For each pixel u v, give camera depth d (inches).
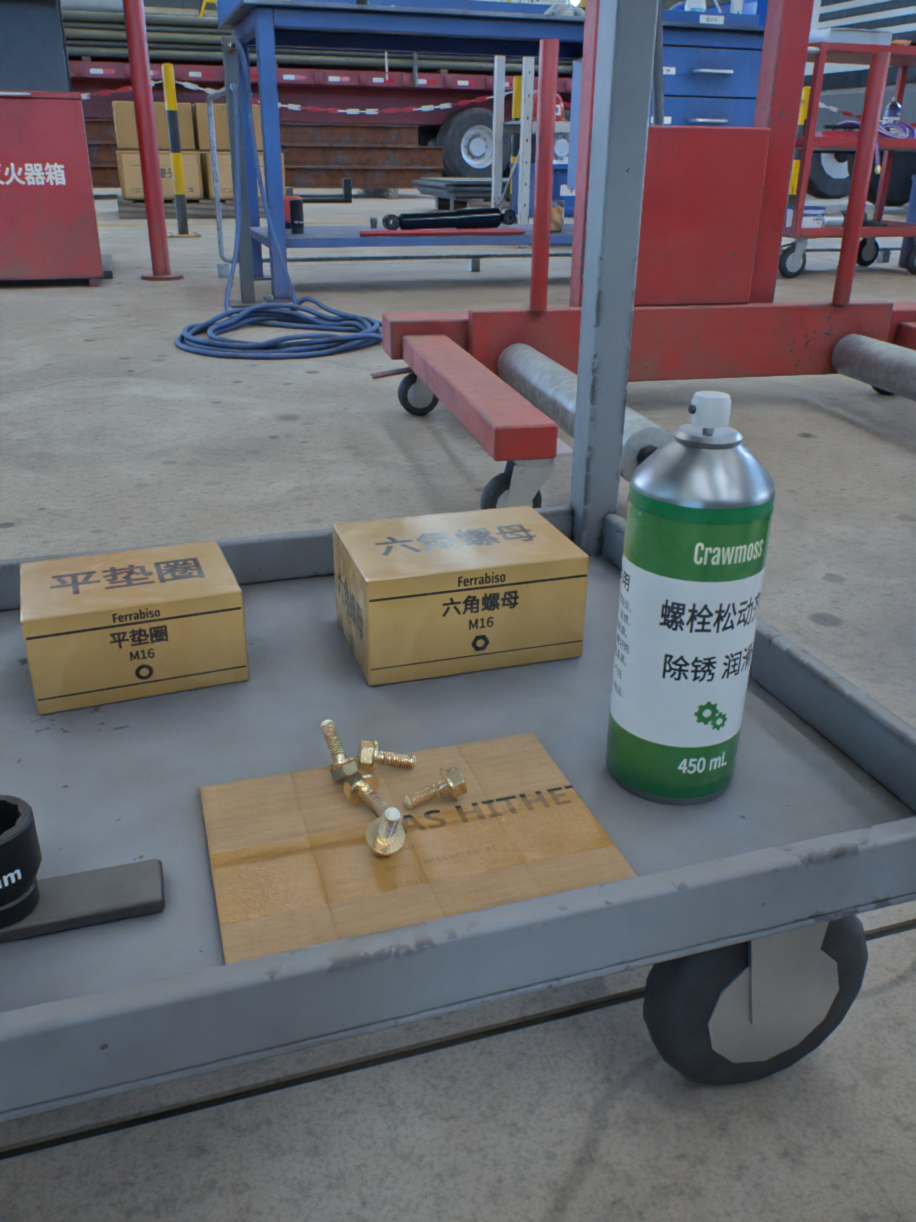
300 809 18.91
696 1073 20.11
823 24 347.42
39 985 15.08
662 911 15.34
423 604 23.08
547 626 24.39
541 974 15.08
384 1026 14.56
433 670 23.89
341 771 19.37
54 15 136.02
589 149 68.72
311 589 28.78
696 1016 19.33
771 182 72.45
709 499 16.85
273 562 28.96
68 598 22.28
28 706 22.59
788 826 18.87
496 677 24.09
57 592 22.57
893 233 160.13
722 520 16.95
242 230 121.27
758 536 17.38
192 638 22.81
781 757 21.03
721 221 70.82
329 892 16.81
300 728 21.87
